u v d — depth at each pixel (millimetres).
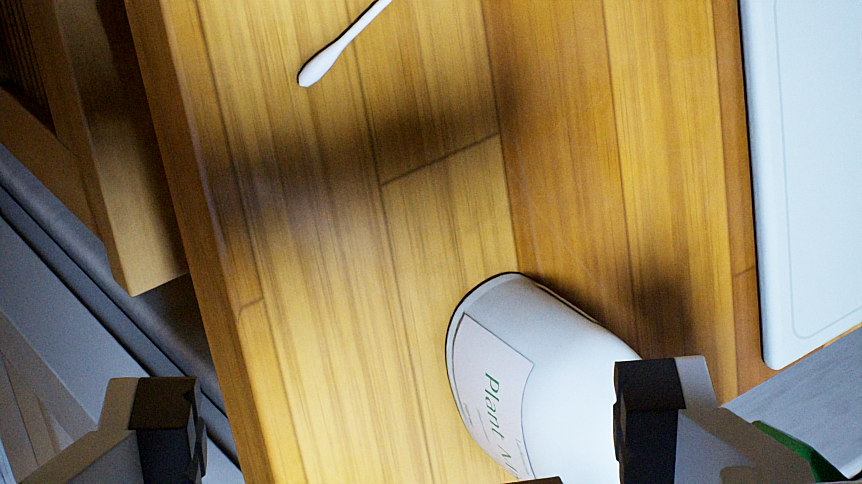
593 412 461
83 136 531
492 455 517
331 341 485
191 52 427
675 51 515
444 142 481
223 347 486
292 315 475
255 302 466
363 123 464
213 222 451
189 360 767
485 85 481
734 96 536
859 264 586
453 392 515
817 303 582
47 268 851
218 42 430
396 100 467
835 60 542
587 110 505
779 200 552
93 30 515
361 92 459
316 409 492
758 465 253
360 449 506
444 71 472
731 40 526
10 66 622
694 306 562
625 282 540
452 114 479
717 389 584
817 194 561
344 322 485
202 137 438
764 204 551
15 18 590
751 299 576
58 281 838
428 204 486
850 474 636
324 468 502
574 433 464
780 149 543
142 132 537
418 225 487
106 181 537
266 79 442
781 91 533
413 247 489
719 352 577
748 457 255
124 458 267
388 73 462
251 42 435
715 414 266
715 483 265
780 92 533
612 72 505
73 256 877
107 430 268
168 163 463
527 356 478
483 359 491
